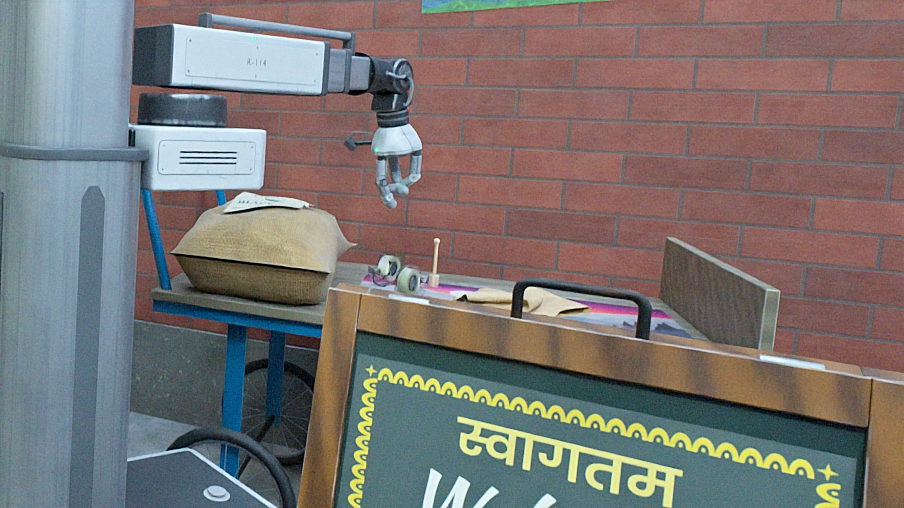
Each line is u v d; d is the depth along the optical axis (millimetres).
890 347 1638
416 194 2043
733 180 1740
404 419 797
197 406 2357
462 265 2004
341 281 1785
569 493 707
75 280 1031
